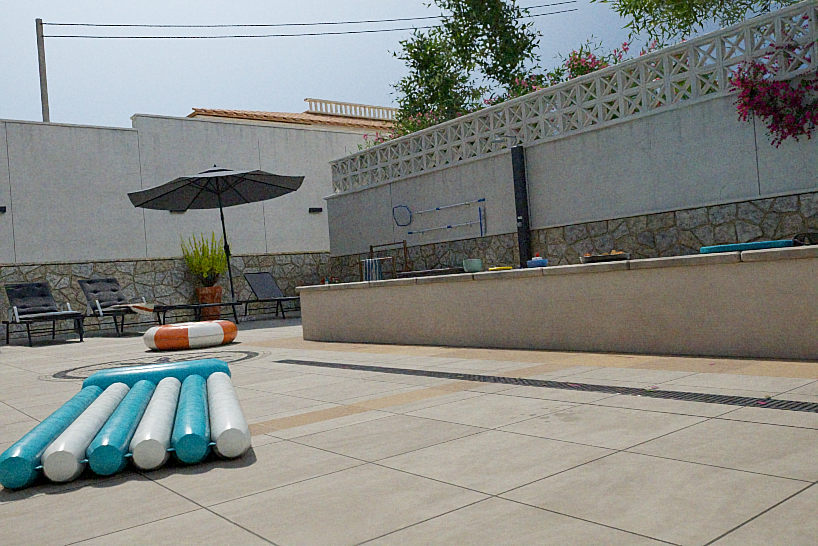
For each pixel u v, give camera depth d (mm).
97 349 7209
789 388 2378
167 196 11720
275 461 1916
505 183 9692
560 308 3999
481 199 9988
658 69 7908
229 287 13923
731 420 1983
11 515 1602
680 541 1162
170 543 1339
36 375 4913
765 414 2024
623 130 8191
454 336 4716
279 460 1924
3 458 1790
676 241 7720
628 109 8180
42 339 10494
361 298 5548
